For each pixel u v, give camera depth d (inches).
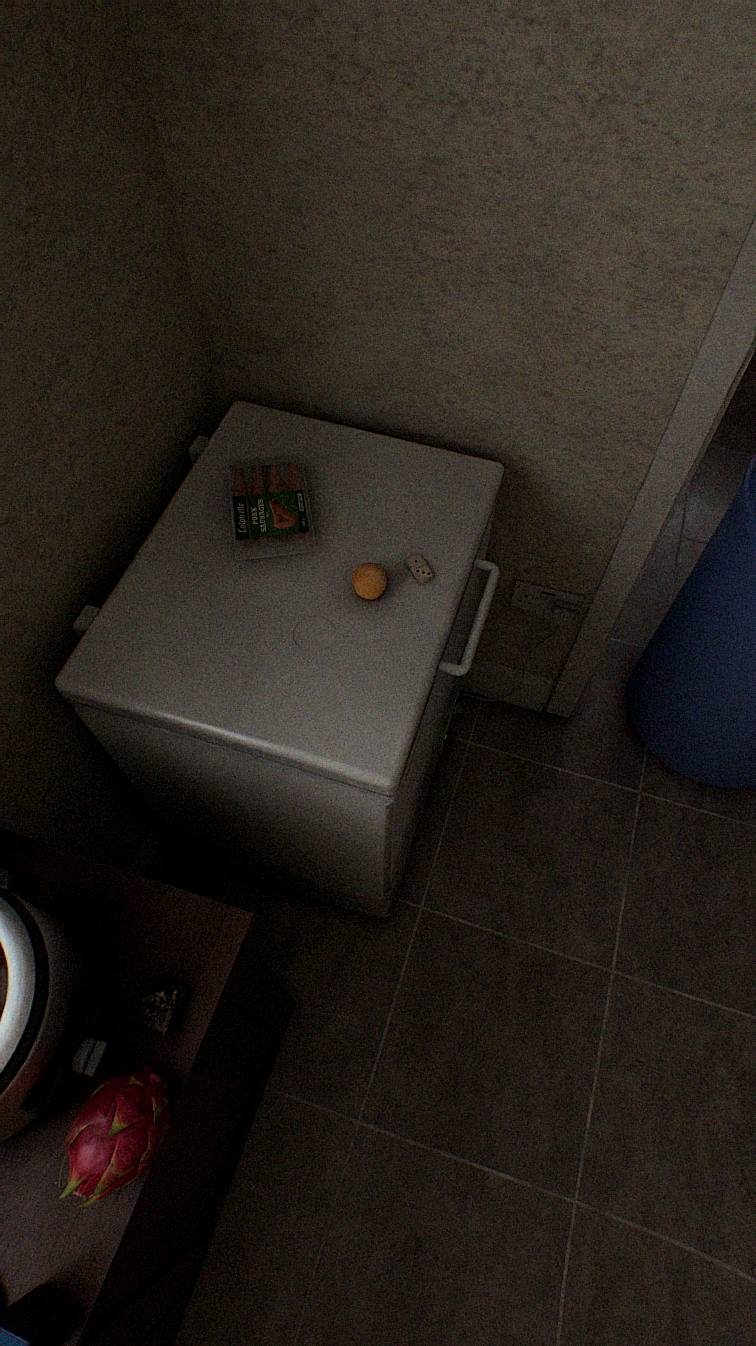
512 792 71.81
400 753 37.47
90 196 35.94
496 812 70.74
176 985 31.76
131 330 42.09
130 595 42.22
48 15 31.79
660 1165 56.53
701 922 65.88
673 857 68.84
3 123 30.45
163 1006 31.05
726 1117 58.21
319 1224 54.33
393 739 37.82
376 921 65.41
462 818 70.37
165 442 48.93
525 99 33.21
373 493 46.62
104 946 33.43
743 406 101.04
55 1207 28.55
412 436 51.65
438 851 68.70
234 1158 51.78
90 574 44.76
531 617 64.65
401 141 36.19
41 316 35.00
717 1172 56.38
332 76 34.82
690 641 61.98
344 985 62.72
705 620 59.18
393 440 49.07
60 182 33.89
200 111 37.96
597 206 35.92
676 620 64.46
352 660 40.24
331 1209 54.80
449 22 31.93
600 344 41.83
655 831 70.09
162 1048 31.37
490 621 67.01
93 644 40.49
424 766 54.48
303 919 65.41
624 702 77.16
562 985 63.02
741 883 67.71
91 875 35.05
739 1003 62.50
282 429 49.41
